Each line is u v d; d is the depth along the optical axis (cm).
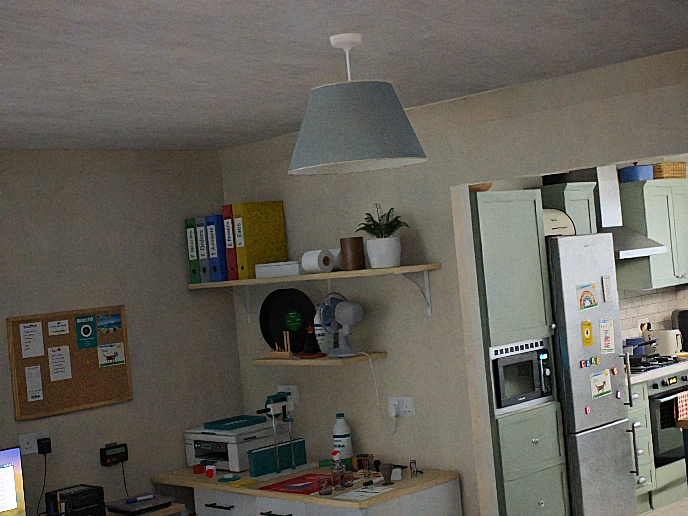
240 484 488.4
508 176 450.9
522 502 643.1
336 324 499.7
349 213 516.0
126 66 320.9
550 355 674.0
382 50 333.3
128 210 538.9
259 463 503.4
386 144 291.1
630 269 815.0
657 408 748.2
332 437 534.3
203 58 319.6
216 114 438.0
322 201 528.1
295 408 551.6
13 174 497.6
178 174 560.7
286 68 348.9
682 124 395.9
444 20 297.8
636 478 727.1
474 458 473.3
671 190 830.3
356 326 517.8
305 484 478.7
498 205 645.0
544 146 437.7
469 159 464.4
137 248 541.1
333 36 304.2
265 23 280.9
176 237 557.4
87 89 353.3
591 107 421.5
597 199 779.1
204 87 370.5
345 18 283.8
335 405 531.3
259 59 329.3
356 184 511.5
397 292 498.1
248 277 528.5
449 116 466.1
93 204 525.8
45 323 503.3
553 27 322.2
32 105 374.5
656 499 749.8
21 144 474.1
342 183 517.9
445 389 482.1
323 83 385.6
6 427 488.5
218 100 402.0
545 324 669.1
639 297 848.8
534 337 659.5
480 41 333.6
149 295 544.2
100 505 491.2
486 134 457.3
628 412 724.2
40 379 499.8
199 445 541.0
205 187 571.9
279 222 544.0
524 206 662.1
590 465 676.9
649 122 404.9
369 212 506.9
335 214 522.5
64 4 242.8
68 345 510.5
